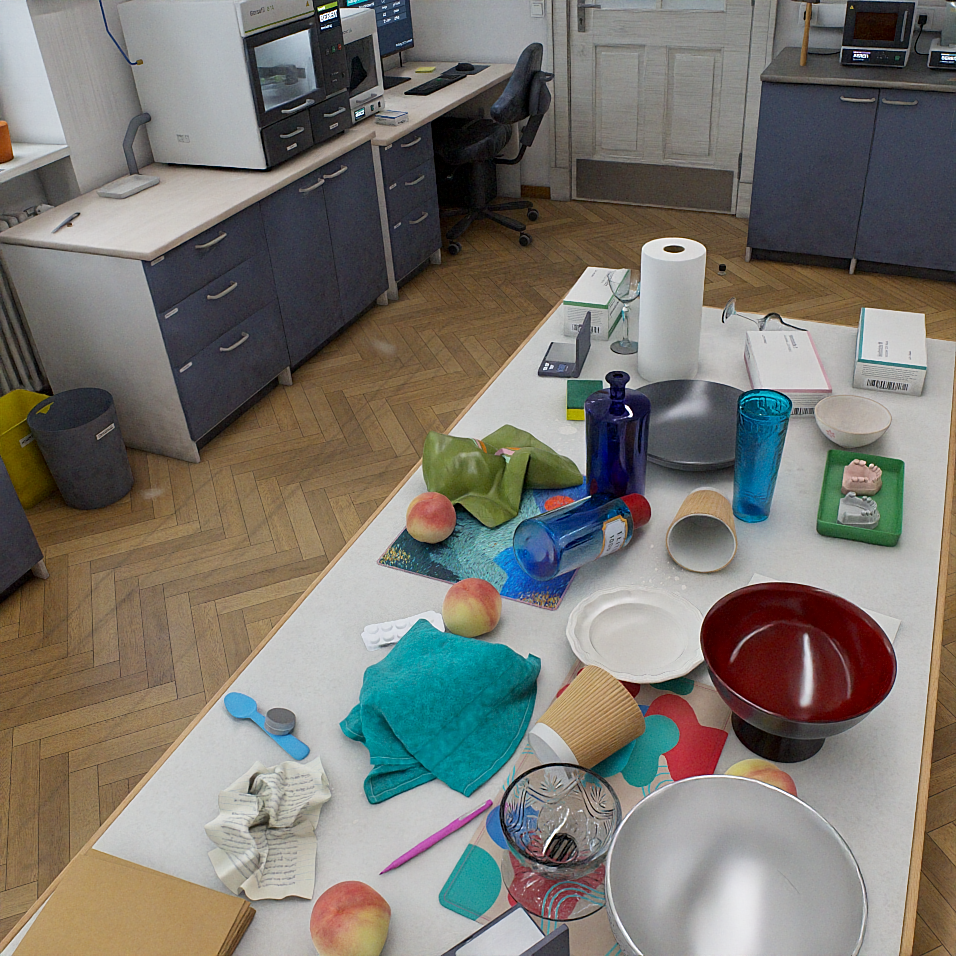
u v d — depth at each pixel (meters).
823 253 4.245
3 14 3.074
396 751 1.114
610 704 1.060
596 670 1.091
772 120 4.018
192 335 3.100
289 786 1.081
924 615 1.266
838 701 1.070
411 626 1.309
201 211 3.093
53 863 1.992
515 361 1.945
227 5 3.064
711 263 4.453
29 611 2.687
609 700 1.062
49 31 3.112
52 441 2.910
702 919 0.923
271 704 1.212
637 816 0.923
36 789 2.159
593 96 4.938
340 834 1.045
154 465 3.293
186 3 3.127
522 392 1.837
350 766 1.123
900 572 1.341
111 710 2.353
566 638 1.278
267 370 3.521
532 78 4.366
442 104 4.318
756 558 1.388
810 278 4.247
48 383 3.500
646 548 1.424
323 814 1.069
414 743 1.110
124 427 3.352
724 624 1.124
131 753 2.235
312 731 1.171
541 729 1.058
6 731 2.312
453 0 4.960
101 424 2.957
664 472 1.585
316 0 3.413
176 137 3.467
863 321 1.860
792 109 3.957
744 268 4.382
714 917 0.924
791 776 1.069
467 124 5.090
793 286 4.186
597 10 4.680
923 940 1.731
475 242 4.867
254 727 1.182
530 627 1.300
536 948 0.831
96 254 2.913
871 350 1.759
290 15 3.297
